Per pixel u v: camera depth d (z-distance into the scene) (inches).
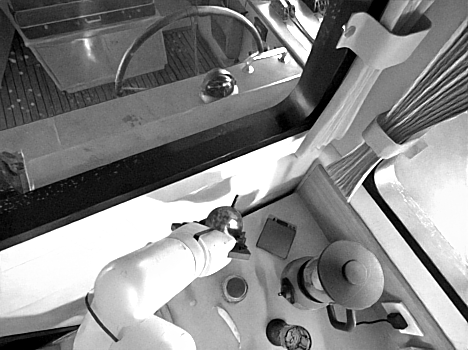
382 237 25.81
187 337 11.67
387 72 18.57
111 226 20.01
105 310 10.67
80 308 38.65
